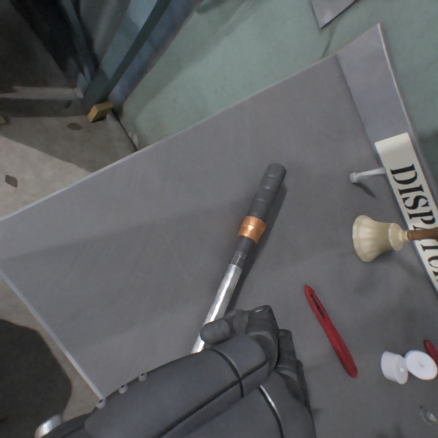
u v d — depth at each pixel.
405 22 0.493
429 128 0.536
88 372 0.244
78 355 0.242
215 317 0.301
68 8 0.893
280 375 0.118
